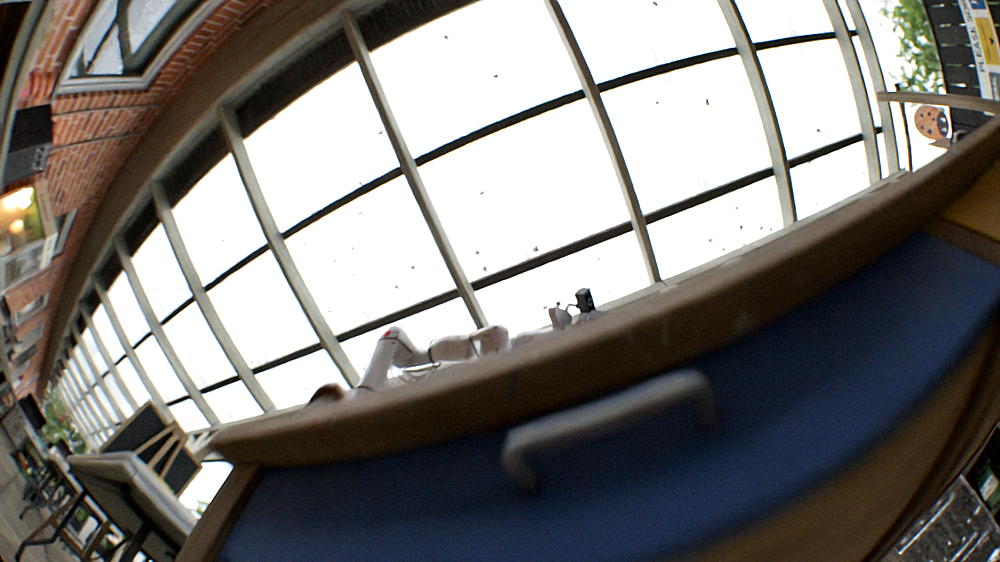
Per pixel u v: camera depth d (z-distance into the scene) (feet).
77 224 5.028
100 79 2.596
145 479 1.049
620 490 0.485
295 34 4.605
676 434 0.537
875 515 0.468
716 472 0.434
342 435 0.788
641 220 5.641
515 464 0.523
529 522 0.490
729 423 0.501
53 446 6.293
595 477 0.529
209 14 3.697
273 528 0.596
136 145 5.198
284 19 4.566
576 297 2.558
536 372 0.712
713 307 0.666
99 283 6.456
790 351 0.559
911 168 1.900
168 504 1.117
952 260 0.418
